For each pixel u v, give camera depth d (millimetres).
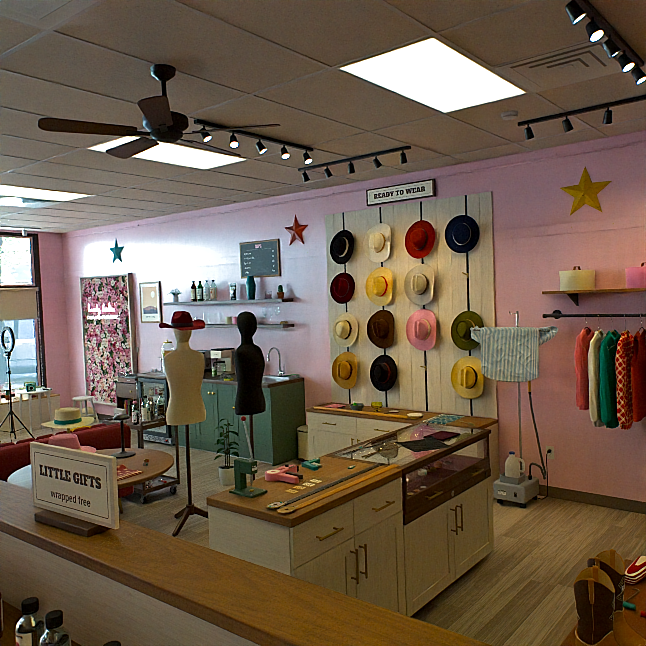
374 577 3244
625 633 2396
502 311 5792
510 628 3489
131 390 8827
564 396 5486
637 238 5059
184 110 3988
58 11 2601
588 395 5064
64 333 10576
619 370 4688
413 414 6138
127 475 4012
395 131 4691
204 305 8396
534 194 5547
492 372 5508
